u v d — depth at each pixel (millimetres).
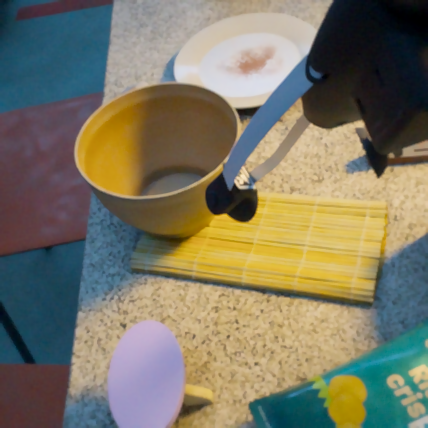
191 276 596
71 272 1580
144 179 668
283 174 670
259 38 830
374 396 454
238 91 765
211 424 504
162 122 656
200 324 566
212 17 897
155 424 455
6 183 1173
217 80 787
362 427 441
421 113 214
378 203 607
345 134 694
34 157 1209
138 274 616
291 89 275
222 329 559
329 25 234
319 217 612
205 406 514
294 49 801
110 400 472
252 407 485
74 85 2114
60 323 1483
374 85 233
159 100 638
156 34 894
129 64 856
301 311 557
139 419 459
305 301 563
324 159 674
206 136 650
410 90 210
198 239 622
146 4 952
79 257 1608
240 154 333
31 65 2240
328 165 667
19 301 1548
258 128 305
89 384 546
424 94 207
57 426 834
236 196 371
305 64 264
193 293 589
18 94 2135
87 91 2079
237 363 534
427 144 647
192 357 546
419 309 538
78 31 2337
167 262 605
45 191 1140
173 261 605
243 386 520
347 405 454
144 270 612
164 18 918
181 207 543
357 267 567
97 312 594
